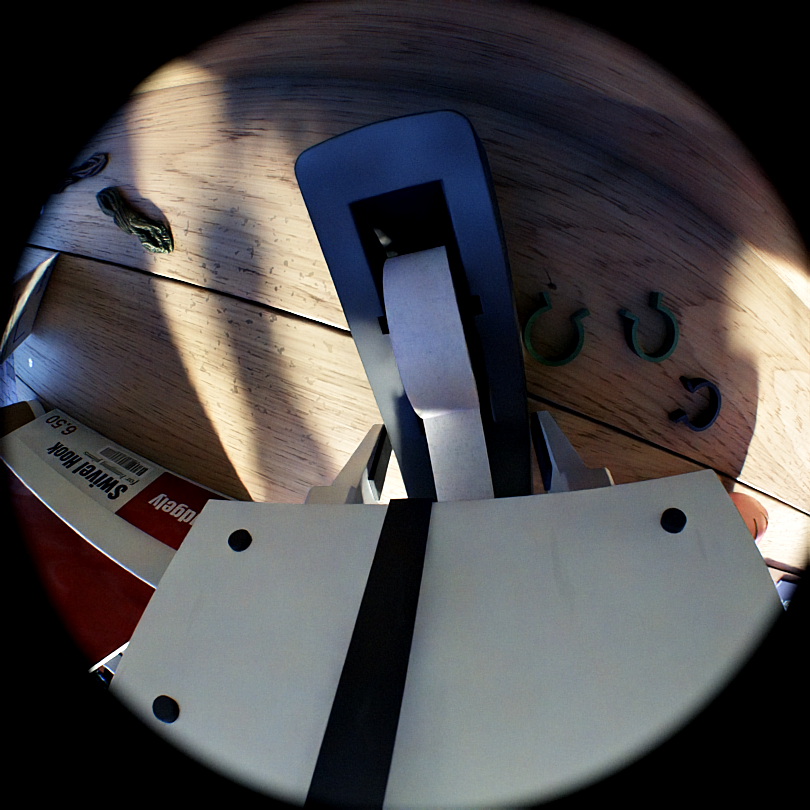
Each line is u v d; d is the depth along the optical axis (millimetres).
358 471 118
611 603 52
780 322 131
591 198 133
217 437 193
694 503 64
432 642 53
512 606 56
